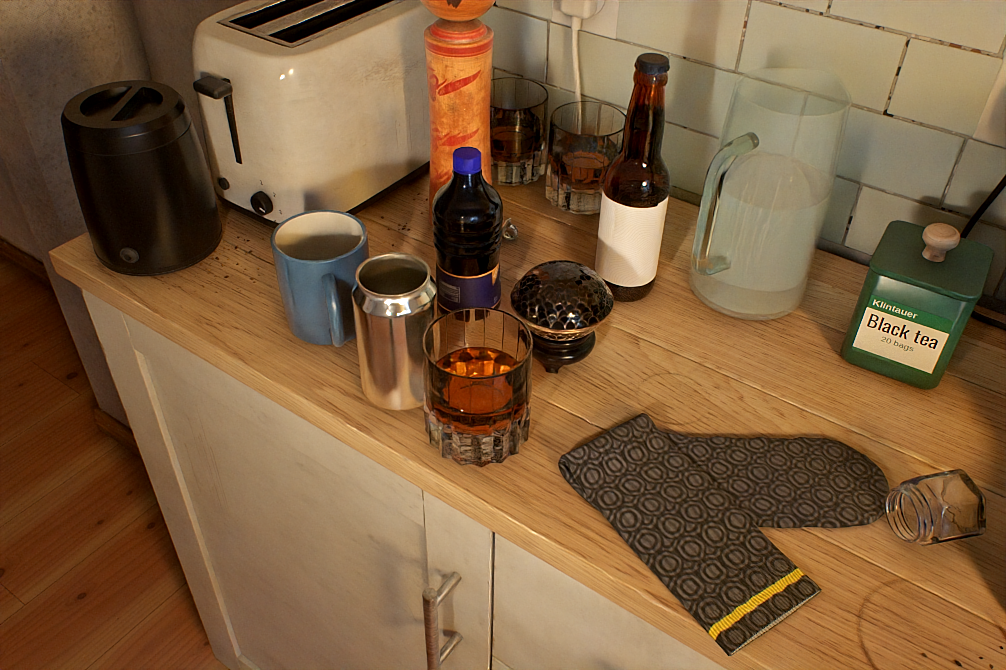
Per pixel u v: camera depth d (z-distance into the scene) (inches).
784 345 31.65
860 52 31.85
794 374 30.48
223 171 36.05
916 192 33.33
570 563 24.84
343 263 28.95
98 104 32.42
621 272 32.29
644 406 29.11
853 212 35.29
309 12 34.92
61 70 54.45
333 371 30.07
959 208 32.72
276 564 41.04
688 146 38.03
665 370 30.49
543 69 40.32
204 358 31.77
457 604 31.57
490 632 31.39
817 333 32.21
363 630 39.04
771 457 27.23
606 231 31.71
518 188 39.54
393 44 35.06
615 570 24.20
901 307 28.56
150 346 35.44
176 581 63.50
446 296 31.23
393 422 28.30
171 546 65.79
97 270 34.15
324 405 28.81
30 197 59.10
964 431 28.57
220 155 35.59
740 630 22.65
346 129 34.57
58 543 65.76
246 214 36.70
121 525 67.14
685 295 33.78
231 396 33.46
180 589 63.00
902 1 30.16
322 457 31.69
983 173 31.57
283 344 31.08
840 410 29.18
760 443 27.66
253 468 36.66
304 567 39.18
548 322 28.30
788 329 32.35
